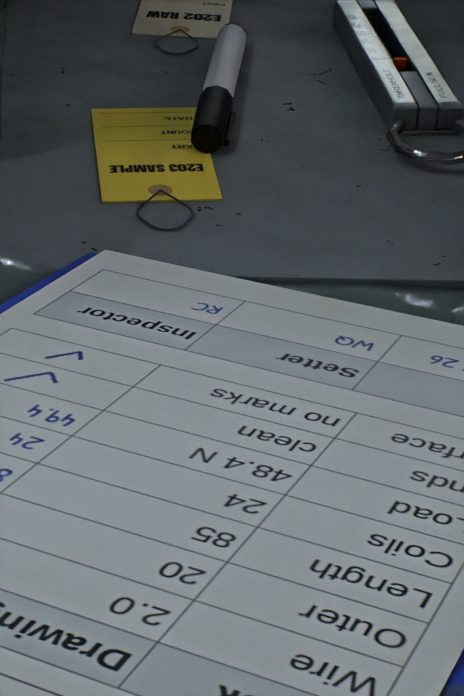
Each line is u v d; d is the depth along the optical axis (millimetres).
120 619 359
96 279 573
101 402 471
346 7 829
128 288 565
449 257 616
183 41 821
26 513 405
